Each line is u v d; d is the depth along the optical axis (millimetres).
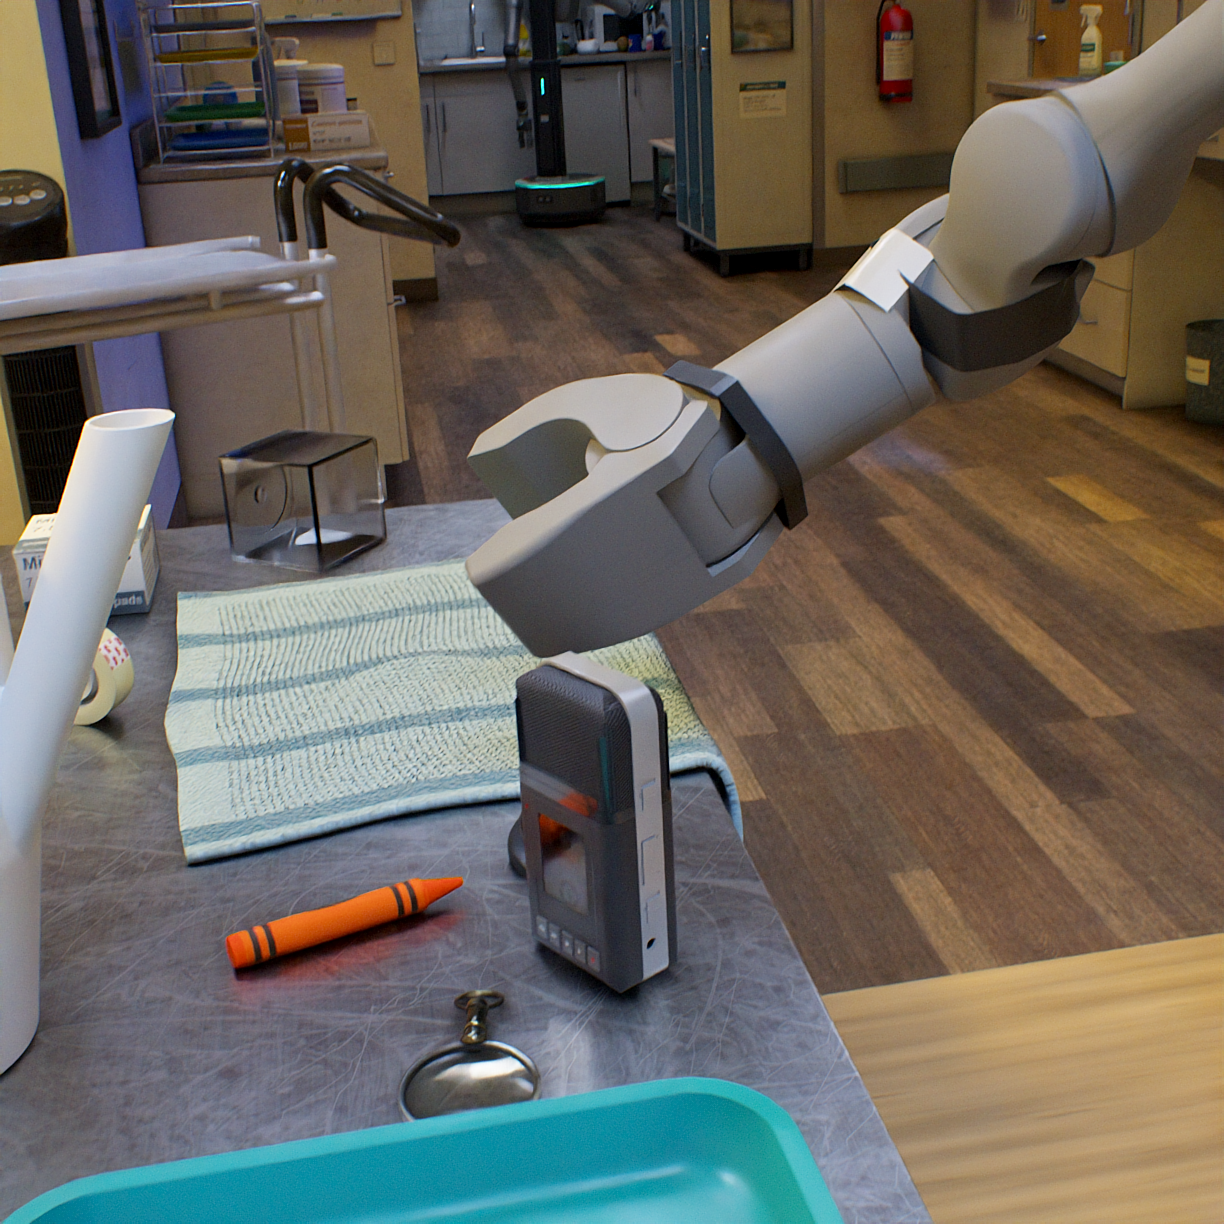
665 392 695
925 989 776
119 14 4021
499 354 6094
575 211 9279
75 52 3148
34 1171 544
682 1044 591
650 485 674
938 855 2470
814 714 2966
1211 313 4825
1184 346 4847
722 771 800
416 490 4453
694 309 6750
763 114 7221
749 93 7180
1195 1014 747
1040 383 5248
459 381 5697
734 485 692
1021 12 6701
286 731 855
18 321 2300
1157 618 3318
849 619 3398
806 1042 589
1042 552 3728
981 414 4917
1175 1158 658
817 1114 551
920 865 2445
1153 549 3710
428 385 5662
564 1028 604
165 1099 576
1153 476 4237
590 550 686
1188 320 4821
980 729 2873
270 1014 622
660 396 695
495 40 10127
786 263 7736
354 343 4224
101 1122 566
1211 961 786
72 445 2909
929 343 688
